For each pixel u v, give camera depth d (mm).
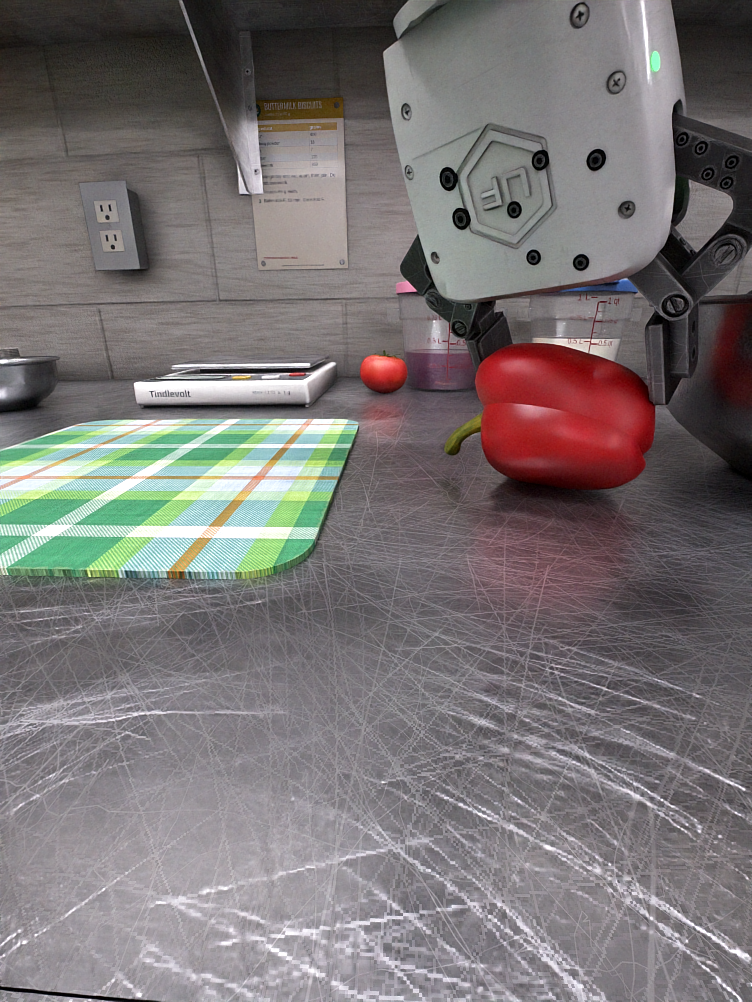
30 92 610
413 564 168
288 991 59
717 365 211
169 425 385
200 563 163
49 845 77
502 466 229
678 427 380
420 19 144
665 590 150
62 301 716
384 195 647
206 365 529
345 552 177
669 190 145
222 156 635
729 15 537
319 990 59
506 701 107
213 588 154
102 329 731
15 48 591
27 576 161
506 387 217
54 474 262
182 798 85
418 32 147
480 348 239
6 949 63
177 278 698
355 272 687
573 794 85
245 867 74
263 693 110
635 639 127
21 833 78
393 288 694
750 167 135
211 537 183
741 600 144
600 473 209
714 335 209
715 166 140
